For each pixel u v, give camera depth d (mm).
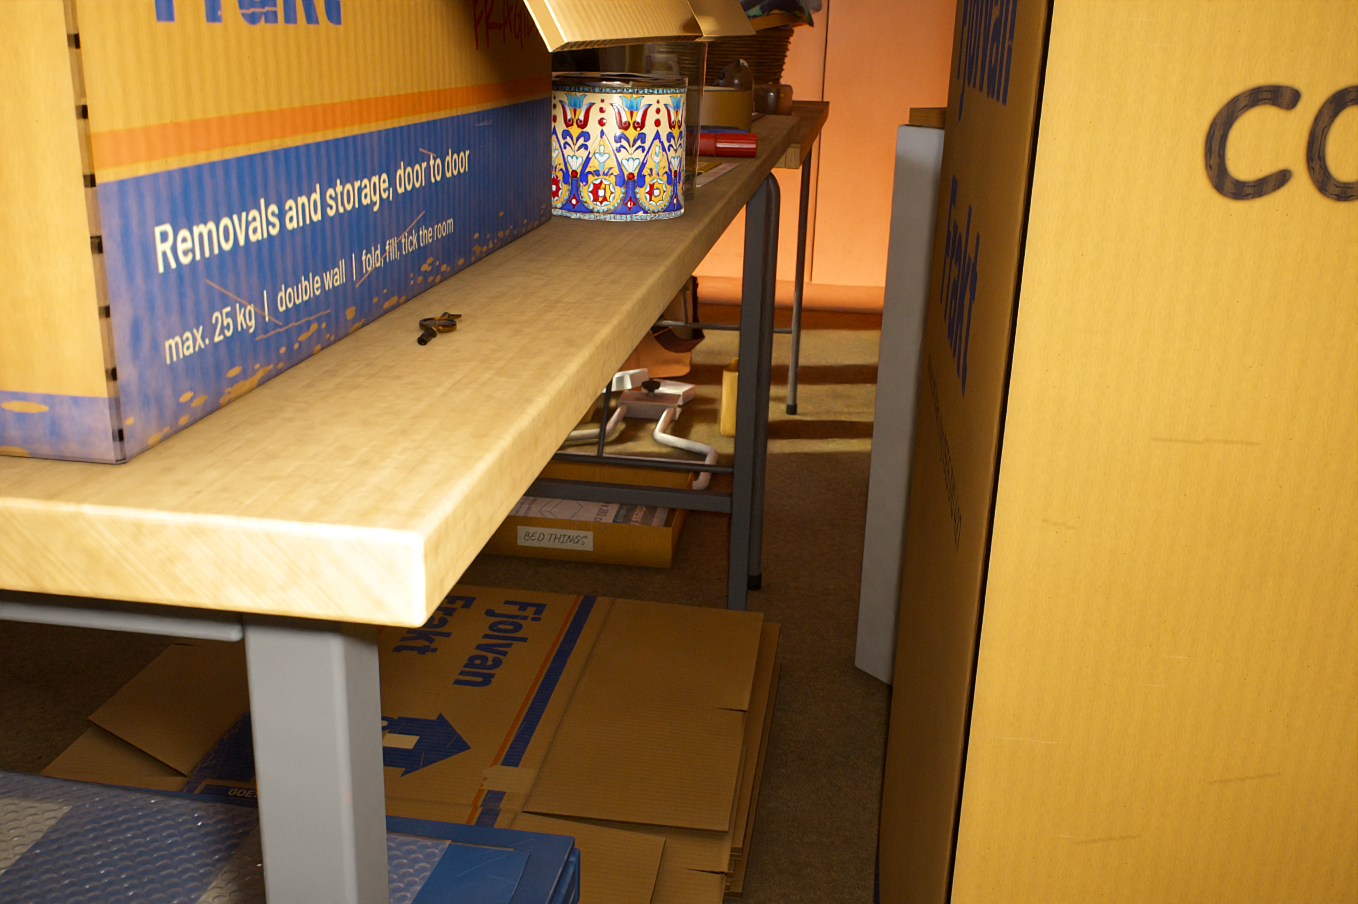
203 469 320
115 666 1778
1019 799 595
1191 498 540
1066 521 551
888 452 1718
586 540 2160
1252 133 494
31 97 292
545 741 1476
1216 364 522
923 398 1077
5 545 300
